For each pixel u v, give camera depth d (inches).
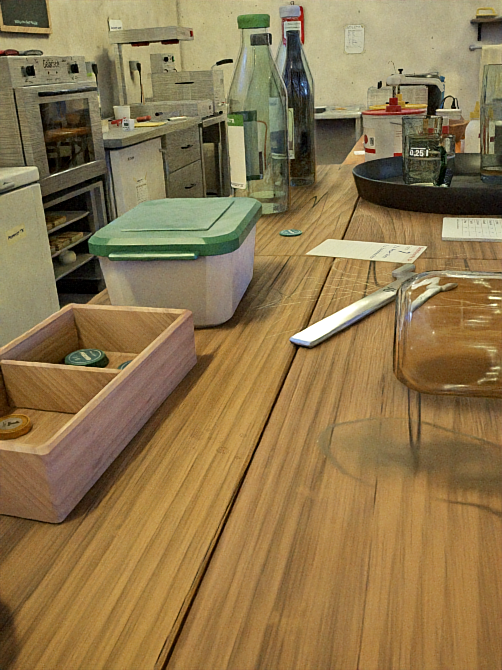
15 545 11.91
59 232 120.07
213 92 170.09
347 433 15.02
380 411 15.87
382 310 22.20
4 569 11.33
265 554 11.42
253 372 18.23
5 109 91.59
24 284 90.42
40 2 133.74
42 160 95.86
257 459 14.21
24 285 90.43
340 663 9.22
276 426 15.46
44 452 11.83
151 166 132.68
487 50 193.45
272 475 13.63
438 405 16.00
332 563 11.13
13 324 88.25
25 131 92.19
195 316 21.15
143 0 186.38
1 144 93.76
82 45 153.73
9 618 10.27
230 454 14.44
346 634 9.70
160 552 11.59
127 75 178.65
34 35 133.72
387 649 9.40
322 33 206.12
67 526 12.37
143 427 15.71
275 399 16.91
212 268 20.31
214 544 11.85
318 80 211.83
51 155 100.18
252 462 14.18
